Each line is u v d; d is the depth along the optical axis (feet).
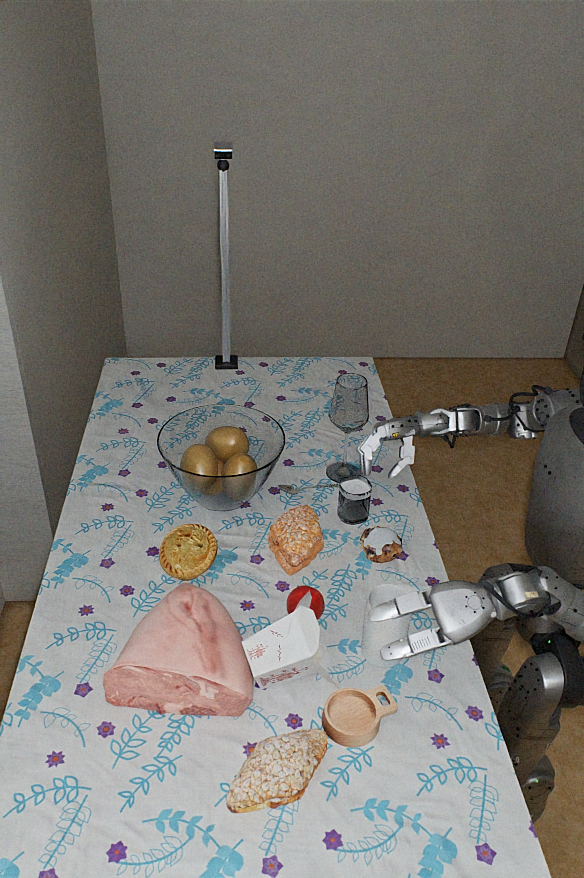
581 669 4.302
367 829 3.127
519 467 9.900
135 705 3.561
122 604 4.120
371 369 6.477
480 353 12.452
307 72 9.842
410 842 3.089
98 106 9.690
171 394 6.007
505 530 8.823
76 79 8.368
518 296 11.898
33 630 3.946
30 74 6.501
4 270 5.740
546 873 3.005
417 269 11.525
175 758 3.365
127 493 4.933
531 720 4.371
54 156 7.336
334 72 9.863
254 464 4.700
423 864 3.017
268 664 3.513
